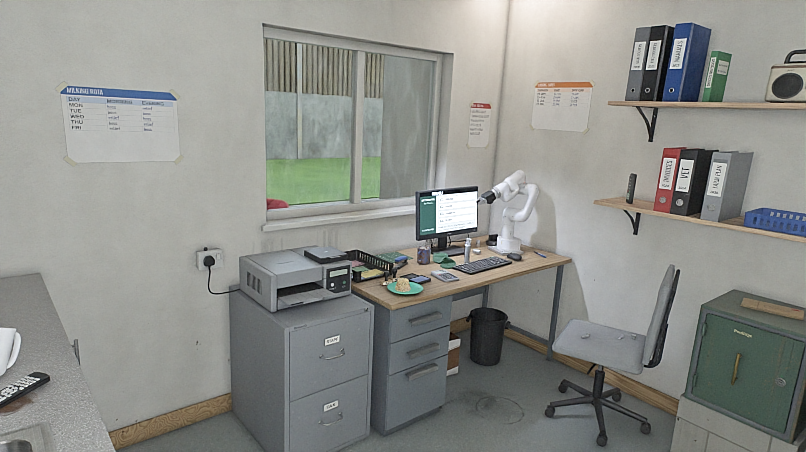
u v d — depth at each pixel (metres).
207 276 2.541
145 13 2.143
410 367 2.592
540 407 2.940
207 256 2.454
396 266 2.931
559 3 3.223
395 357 2.495
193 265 2.485
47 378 1.303
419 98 4.313
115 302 2.299
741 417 2.308
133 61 2.150
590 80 3.114
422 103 4.291
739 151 2.561
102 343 2.301
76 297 2.198
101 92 2.100
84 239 2.171
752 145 2.518
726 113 2.587
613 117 3.031
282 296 2.305
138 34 2.142
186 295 2.494
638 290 3.030
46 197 2.058
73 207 2.122
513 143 3.609
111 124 2.144
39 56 1.956
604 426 2.658
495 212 3.806
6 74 1.908
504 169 3.696
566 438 2.675
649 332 2.481
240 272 2.510
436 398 2.764
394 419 2.584
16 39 1.906
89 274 2.210
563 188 3.339
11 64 1.911
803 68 2.160
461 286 2.680
